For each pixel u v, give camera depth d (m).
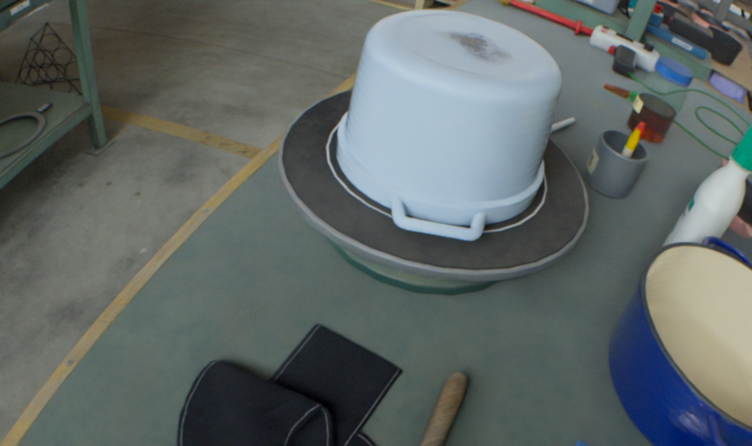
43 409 0.520
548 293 0.663
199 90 2.127
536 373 0.610
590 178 0.767
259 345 0.581
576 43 1.032
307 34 2.445
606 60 1.015
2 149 1.564
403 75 0.450
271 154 0.714
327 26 2.509
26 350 1.496
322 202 0.556
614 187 0.752
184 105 2.068
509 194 0.553
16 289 1.583
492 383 0.597
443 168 0.512
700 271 0.618
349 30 2.507
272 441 0.521
